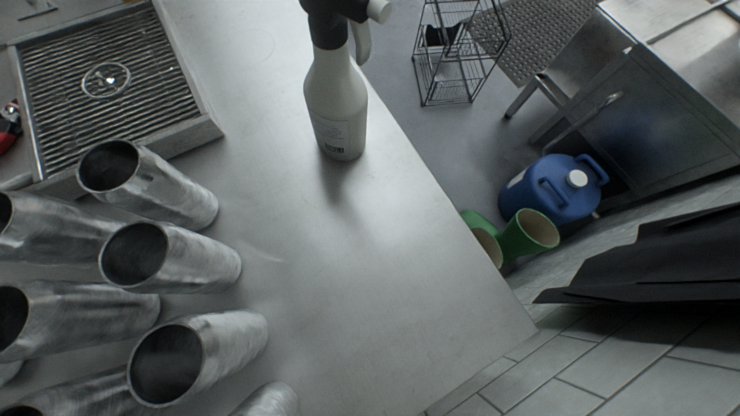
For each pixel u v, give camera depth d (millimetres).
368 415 332
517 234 986
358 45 241
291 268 386
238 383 340
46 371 341
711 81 879
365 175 433
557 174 1091
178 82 433
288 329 361
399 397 339
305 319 365
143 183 268
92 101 422
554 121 1282
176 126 398
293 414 295
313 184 427
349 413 332
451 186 1404
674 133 918
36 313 224
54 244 276
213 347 223
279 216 410
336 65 282
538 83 1266
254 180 427
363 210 415
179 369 266
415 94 1584
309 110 351
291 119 464
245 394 337
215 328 234
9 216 287
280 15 540
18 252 254
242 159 438
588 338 480
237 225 404
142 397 203
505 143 1491
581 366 424
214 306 368
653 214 930
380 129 461
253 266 386
